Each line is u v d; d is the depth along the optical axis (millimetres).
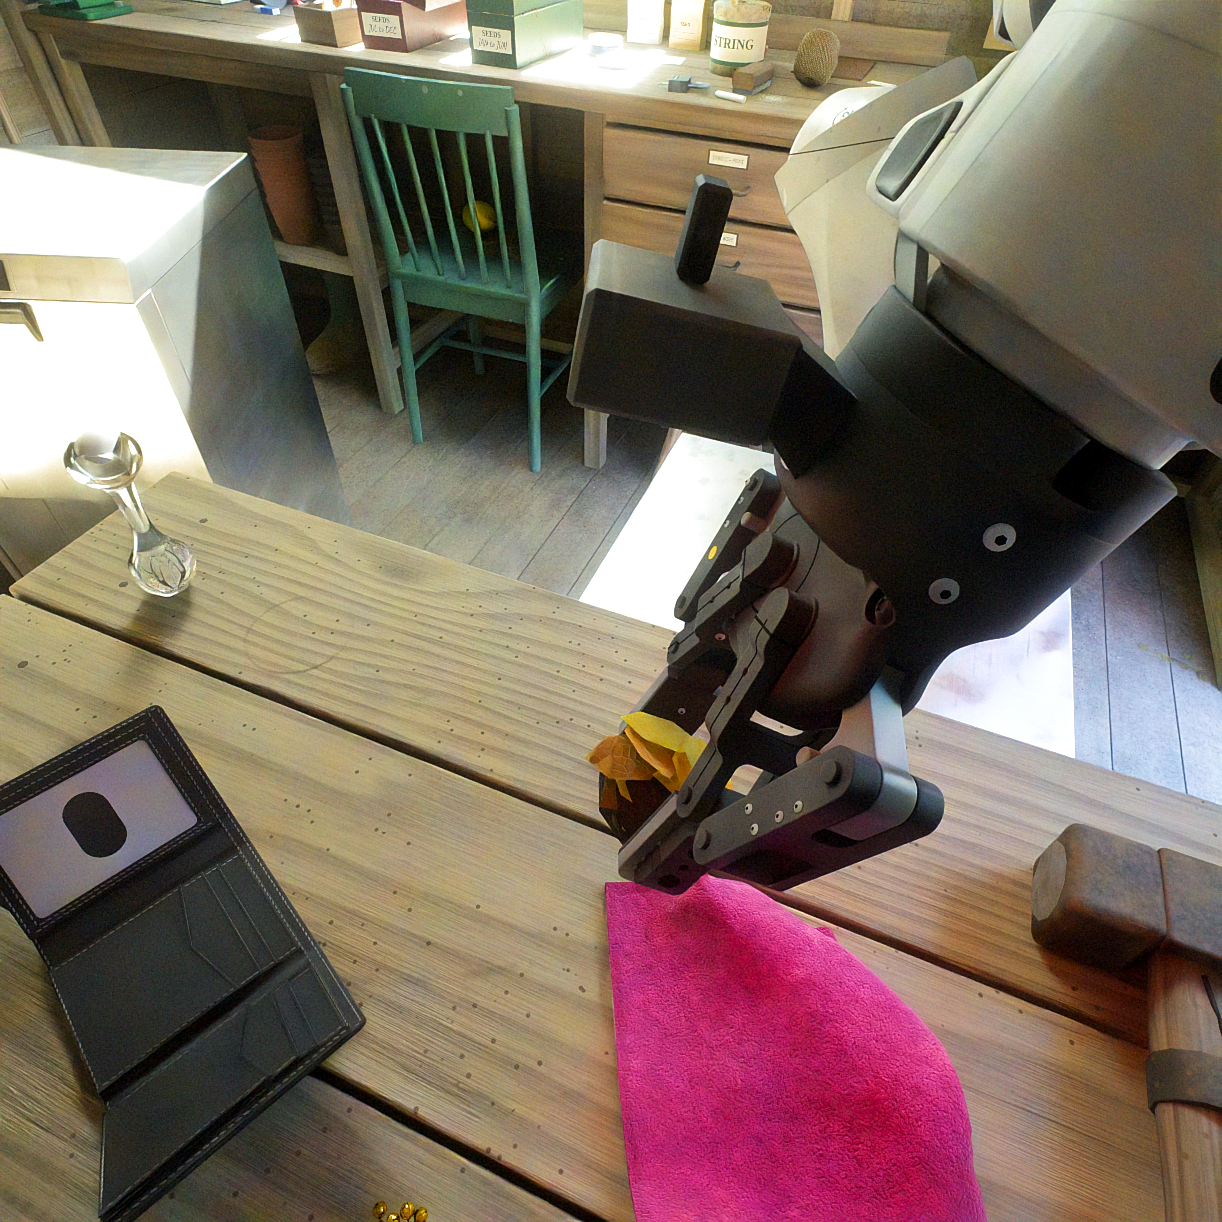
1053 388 139
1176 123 112
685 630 255
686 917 310
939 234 140
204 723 385
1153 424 140
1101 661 1590
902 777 156
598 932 318
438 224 2134
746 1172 258
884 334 156
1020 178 128
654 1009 295
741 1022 285
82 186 949
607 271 148
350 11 1557
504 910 324
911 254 152
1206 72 109
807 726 196
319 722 387
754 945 293
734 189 1409
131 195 932
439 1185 258
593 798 361
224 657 414
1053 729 616
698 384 147
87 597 443
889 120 457
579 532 1830
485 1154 265
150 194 936
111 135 2042
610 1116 273
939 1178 242
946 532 151
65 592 445
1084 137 120
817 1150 258
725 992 293
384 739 383
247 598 446
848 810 154
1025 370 140
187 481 521
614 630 436
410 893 327
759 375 146
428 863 337
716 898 306
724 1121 267
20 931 311
